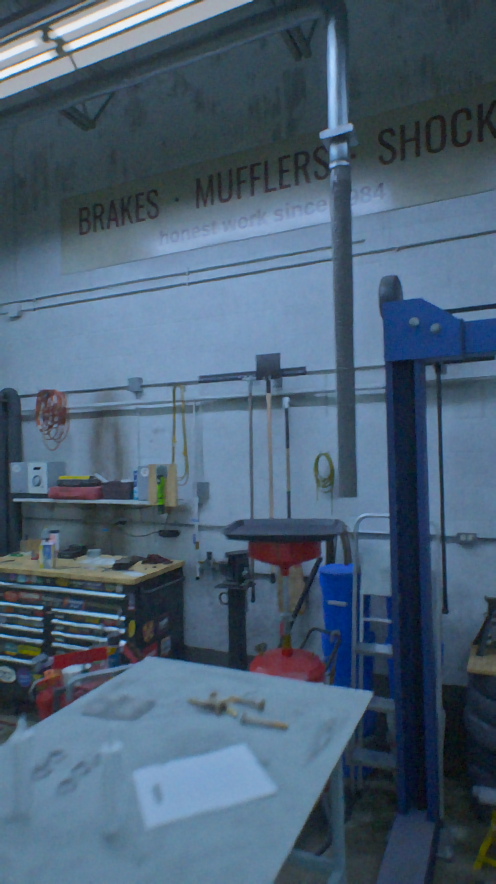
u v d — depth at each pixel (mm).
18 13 3012
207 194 4030
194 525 4047
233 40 2884
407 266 3446
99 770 1654
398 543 2741
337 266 2627
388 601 3097
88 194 4485
